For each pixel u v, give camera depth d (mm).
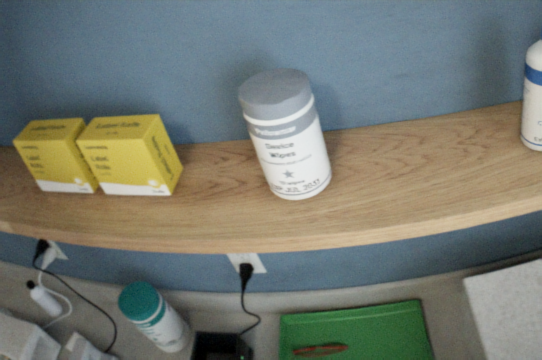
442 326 762
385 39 599
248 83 485
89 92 562
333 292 795
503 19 614
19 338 465
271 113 440
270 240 430
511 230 806
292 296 783
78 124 490
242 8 553
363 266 787
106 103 573
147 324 605
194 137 617
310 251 749
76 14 515
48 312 635
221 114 608
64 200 457
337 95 622
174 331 660
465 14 603
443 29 606
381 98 634
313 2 565
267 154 464
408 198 487
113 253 706
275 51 583
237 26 561
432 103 650
